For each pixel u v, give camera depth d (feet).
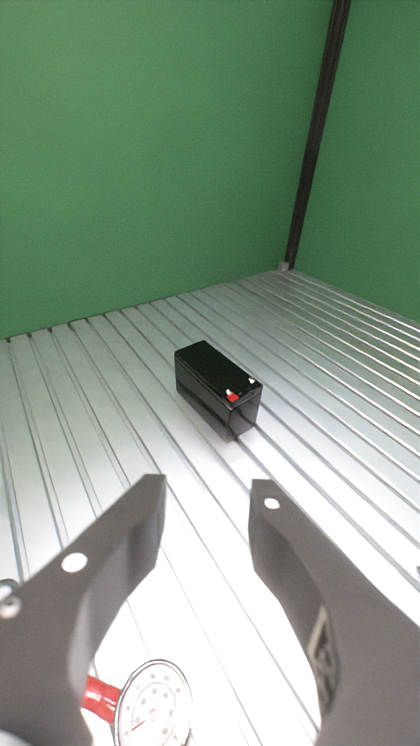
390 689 0.176
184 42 1.800
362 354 2.180
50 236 1.949
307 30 2.180
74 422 1.552
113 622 0.275
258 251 3.120
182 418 1.602
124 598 0.292
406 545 1.140
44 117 1.624
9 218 1.775
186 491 1.278
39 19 1.425
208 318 2.478
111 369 1.904
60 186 1.834
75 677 0.198
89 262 2.184
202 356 1.545
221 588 1.011
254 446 1.477
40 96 1.570
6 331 2.110
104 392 1.736
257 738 0.774
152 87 1.830
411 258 2.427
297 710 0.825
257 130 2.381
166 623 0.932
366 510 1.243
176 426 1.557
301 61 2.281
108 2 1.526
